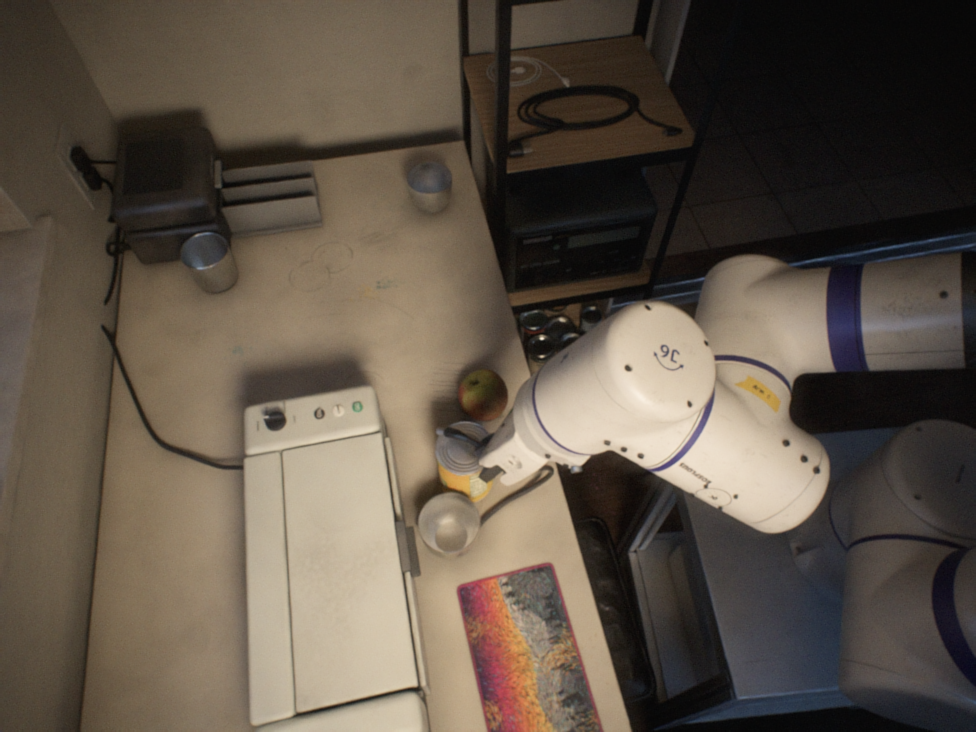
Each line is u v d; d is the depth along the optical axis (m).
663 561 1.507
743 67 2.682
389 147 1.496
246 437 0.847
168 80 1.265
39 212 0.957
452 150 1.319
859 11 2.888
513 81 1.288
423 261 1.172
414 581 0.854
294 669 0.707
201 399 1.026
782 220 2.255
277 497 0.804
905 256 2.170
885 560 0.801
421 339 1.087
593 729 0.799
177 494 0.947
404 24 1.270
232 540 0.914
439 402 1.027
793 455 0.576
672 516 1.718
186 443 0.988
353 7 1.224
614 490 1.753
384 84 1.365
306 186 1.195
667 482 1.186
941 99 2.588
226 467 0.939
